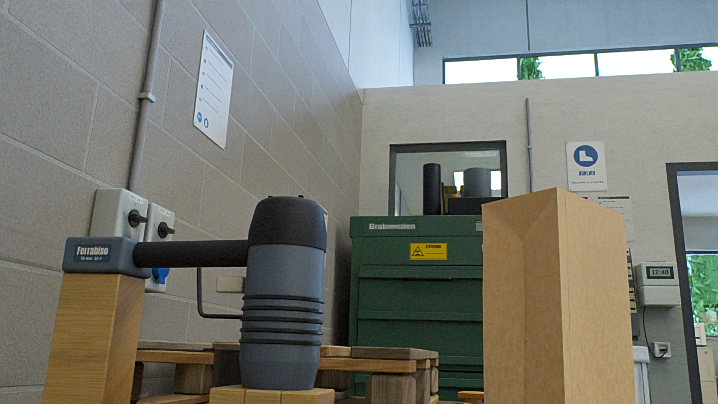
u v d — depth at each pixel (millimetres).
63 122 1058
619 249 624
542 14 7925
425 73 8018
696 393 3207
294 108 2477
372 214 3850
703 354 5866
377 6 4848
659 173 3569
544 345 528
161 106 1400
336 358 934
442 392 2828
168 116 1432
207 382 1347
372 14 4582
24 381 953
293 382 608
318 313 648
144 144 1324
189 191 1534
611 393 571
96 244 691
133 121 1281
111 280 682
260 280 632
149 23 1352
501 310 576
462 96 3956
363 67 4143
